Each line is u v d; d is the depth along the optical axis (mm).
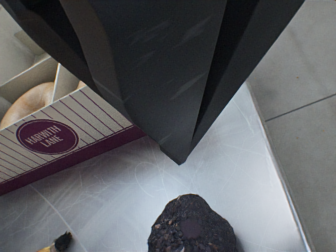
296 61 1313
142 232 194
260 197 168
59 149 240
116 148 246
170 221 150
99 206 223
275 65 1358
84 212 227
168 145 72
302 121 1156
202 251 137
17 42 398
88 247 209
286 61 1339
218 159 194
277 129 1190
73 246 216
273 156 177
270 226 157
